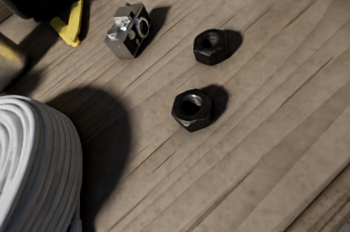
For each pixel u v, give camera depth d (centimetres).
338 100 14.5
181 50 22.1
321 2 19.2
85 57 27.4
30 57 32.3
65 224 15.0
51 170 14.2
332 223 11.5
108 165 18.1
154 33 25.1
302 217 12.2
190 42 22.3
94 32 29.8
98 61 26.0
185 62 21.1
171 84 20.3
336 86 15.0
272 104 15.9
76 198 15.9
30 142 14.2
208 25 22.7
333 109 14.3
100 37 28.6
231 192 13.9
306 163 13.3
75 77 25.9
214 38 19.5
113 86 22.8
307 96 15.4
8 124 16.4
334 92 14.9
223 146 15.6
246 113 16.3
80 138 20.7
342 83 15.0
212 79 19.0
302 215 12.2
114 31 21.5
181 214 14.2
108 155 18.6
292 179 13.1
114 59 25.2
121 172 17.3
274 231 12.1
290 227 12.2
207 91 18.5
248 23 20.9
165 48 23.1
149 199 15.4
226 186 14.2
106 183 17.3
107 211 16.0
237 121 16.2
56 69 28.2
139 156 17.5
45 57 30.8
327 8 18.7
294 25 18.9
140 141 18.2
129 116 20.0
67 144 16.5
